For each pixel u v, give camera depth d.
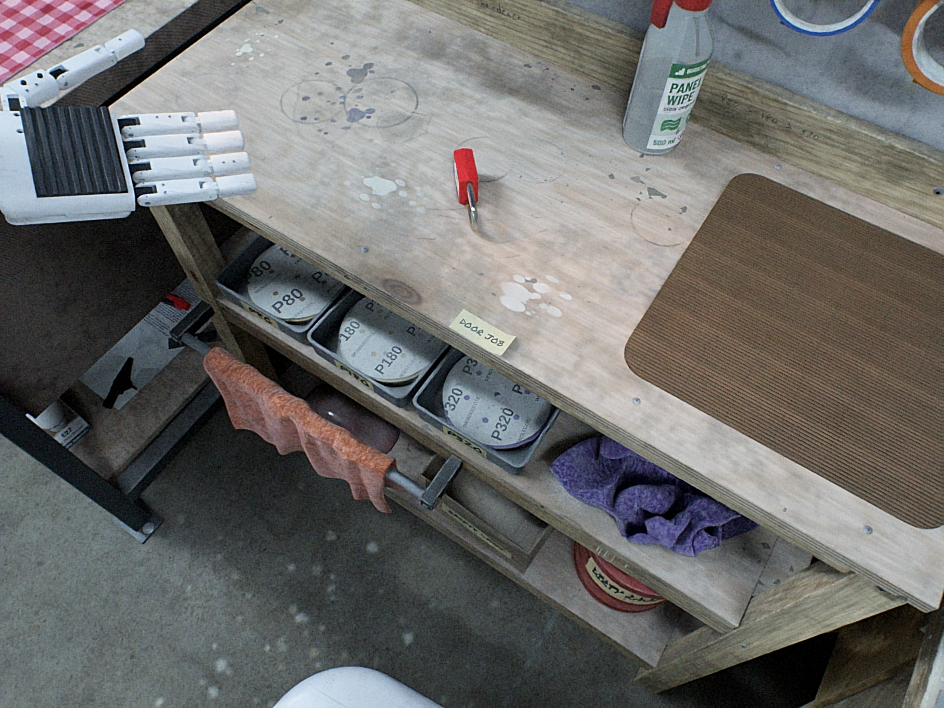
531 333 0.655
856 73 0.677
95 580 1.412
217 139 0.555
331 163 0.763
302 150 0.772
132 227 1.093
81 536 1.456
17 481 1.515
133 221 1.089
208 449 1.555
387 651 1.349
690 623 1.218
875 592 0.592
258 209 0.729
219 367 1.038
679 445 0.600
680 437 0.603
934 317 0.663
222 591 1.403
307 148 0.774
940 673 0.660
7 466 1.532
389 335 1.012
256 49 0.858
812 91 0.714
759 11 0.686
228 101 0.811
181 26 0.904
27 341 1.030
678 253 0.704
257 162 0.763
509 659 1.344
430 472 1.275
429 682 1.322
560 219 0.725
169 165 0.534
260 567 1.427
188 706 1.299
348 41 0.867
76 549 1.442
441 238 0.711
